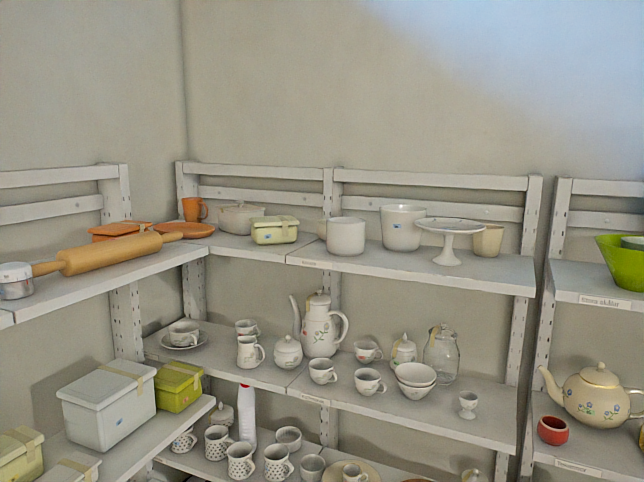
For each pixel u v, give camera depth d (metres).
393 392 1.252
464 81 1.274
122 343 1.451
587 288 0.945
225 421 1.647
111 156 1.393
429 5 1.271
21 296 0.845
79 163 1.294
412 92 1.337
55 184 1.233
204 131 1.661
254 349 1.367
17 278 0.836
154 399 1.261
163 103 1.570
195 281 1.745
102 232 1.172
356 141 1.436
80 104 1.278
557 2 1.150
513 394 1.250
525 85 1.216
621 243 0.948
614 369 1.269
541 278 1.298
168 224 1.487
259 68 1.521
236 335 1.597
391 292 1.493
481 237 1.168
